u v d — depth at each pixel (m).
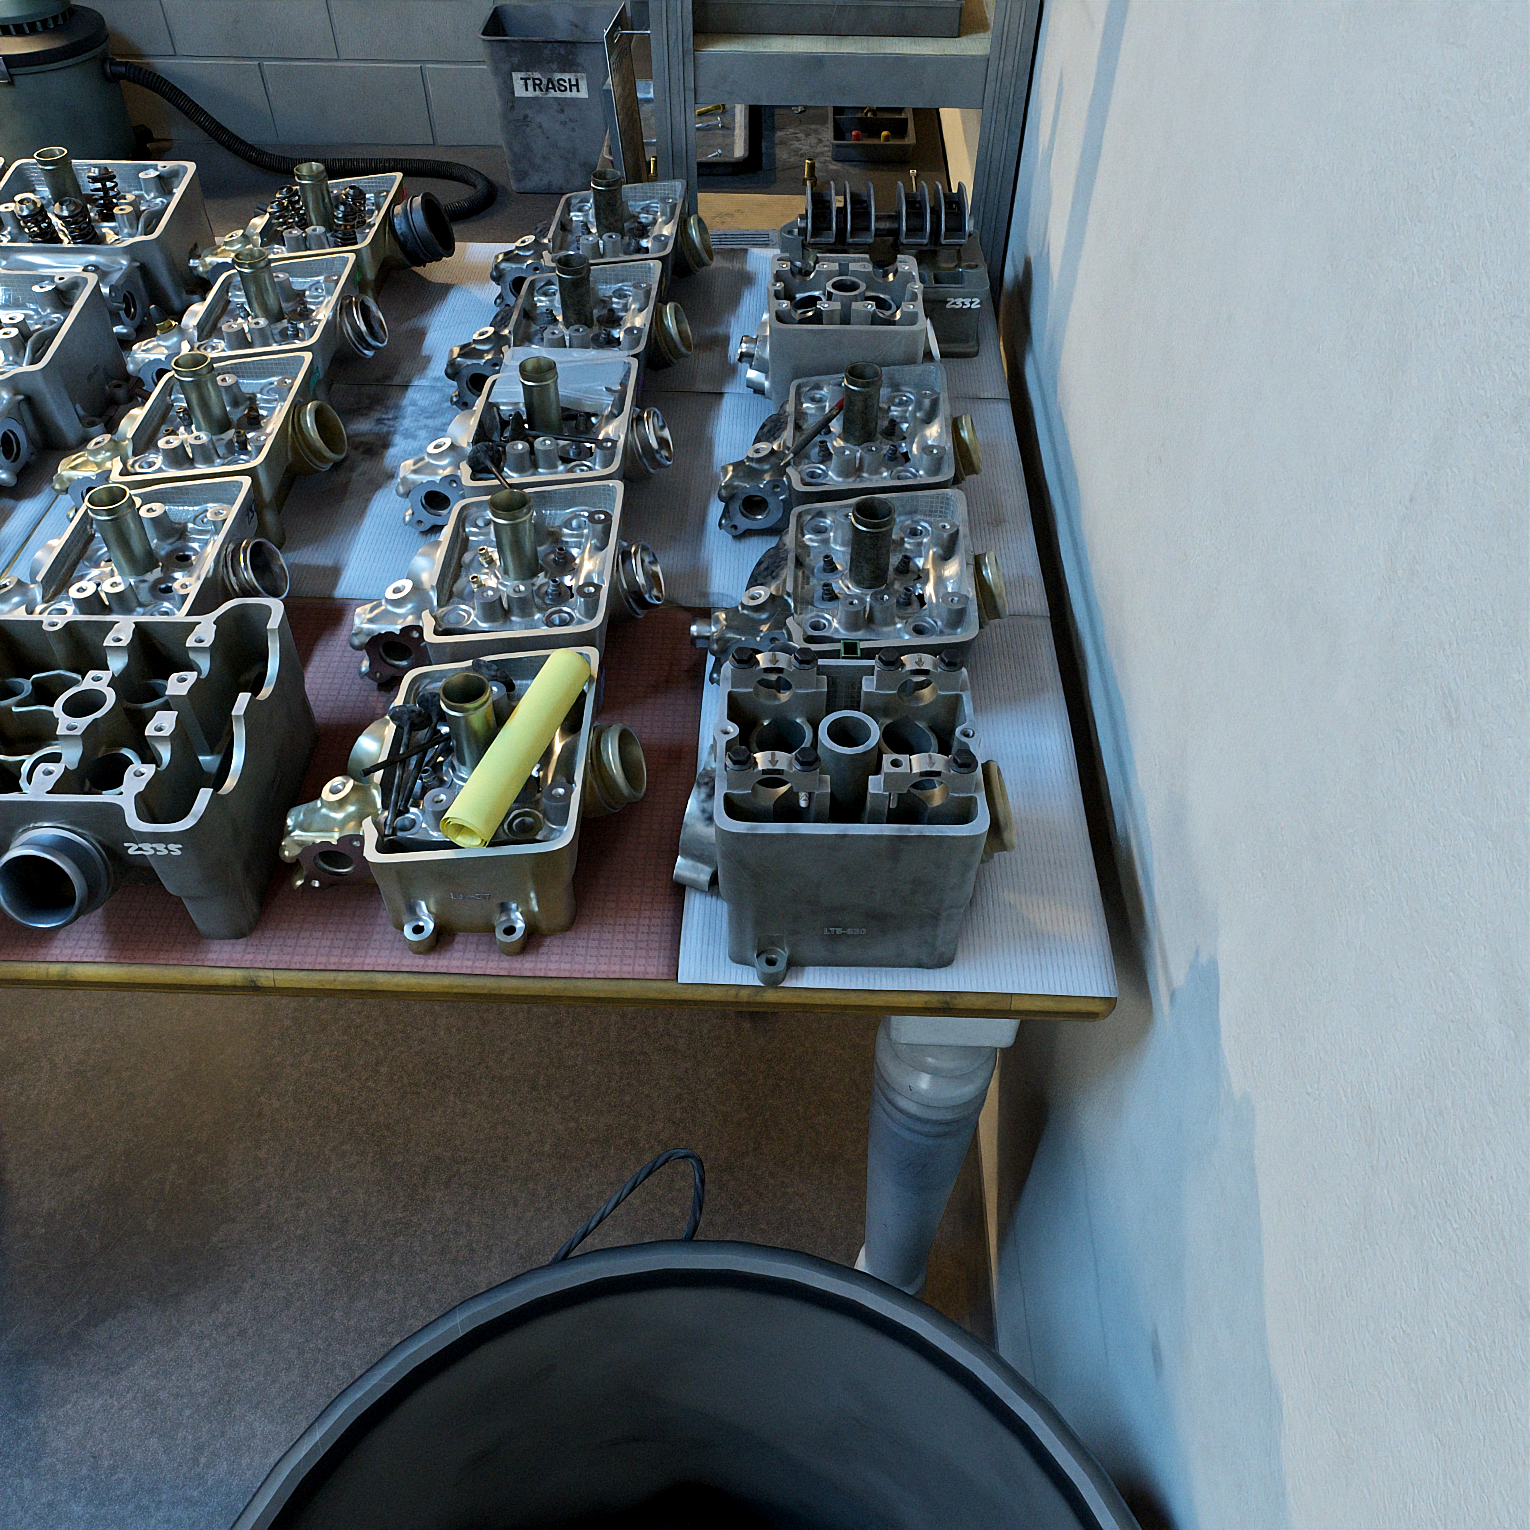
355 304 1.114
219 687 0.787
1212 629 0.676
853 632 0.853
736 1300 0.750
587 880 0.783
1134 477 0.837
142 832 0.673
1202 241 0.710
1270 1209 0.575
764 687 0.751
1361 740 0.498
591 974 0.737
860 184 1.881
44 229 1.195
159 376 1.118
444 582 0.889
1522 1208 0.383
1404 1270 0.453
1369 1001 0.485
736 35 1.264
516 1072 1.548
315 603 0.957
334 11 3.156
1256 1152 0.594
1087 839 0.807
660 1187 1.451
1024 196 1.275
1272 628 0.592
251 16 3.170
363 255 1.180
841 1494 0.876
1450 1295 0.422
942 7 1.244
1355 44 0.521
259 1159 1.470
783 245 1.207
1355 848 0.500
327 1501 0.681
